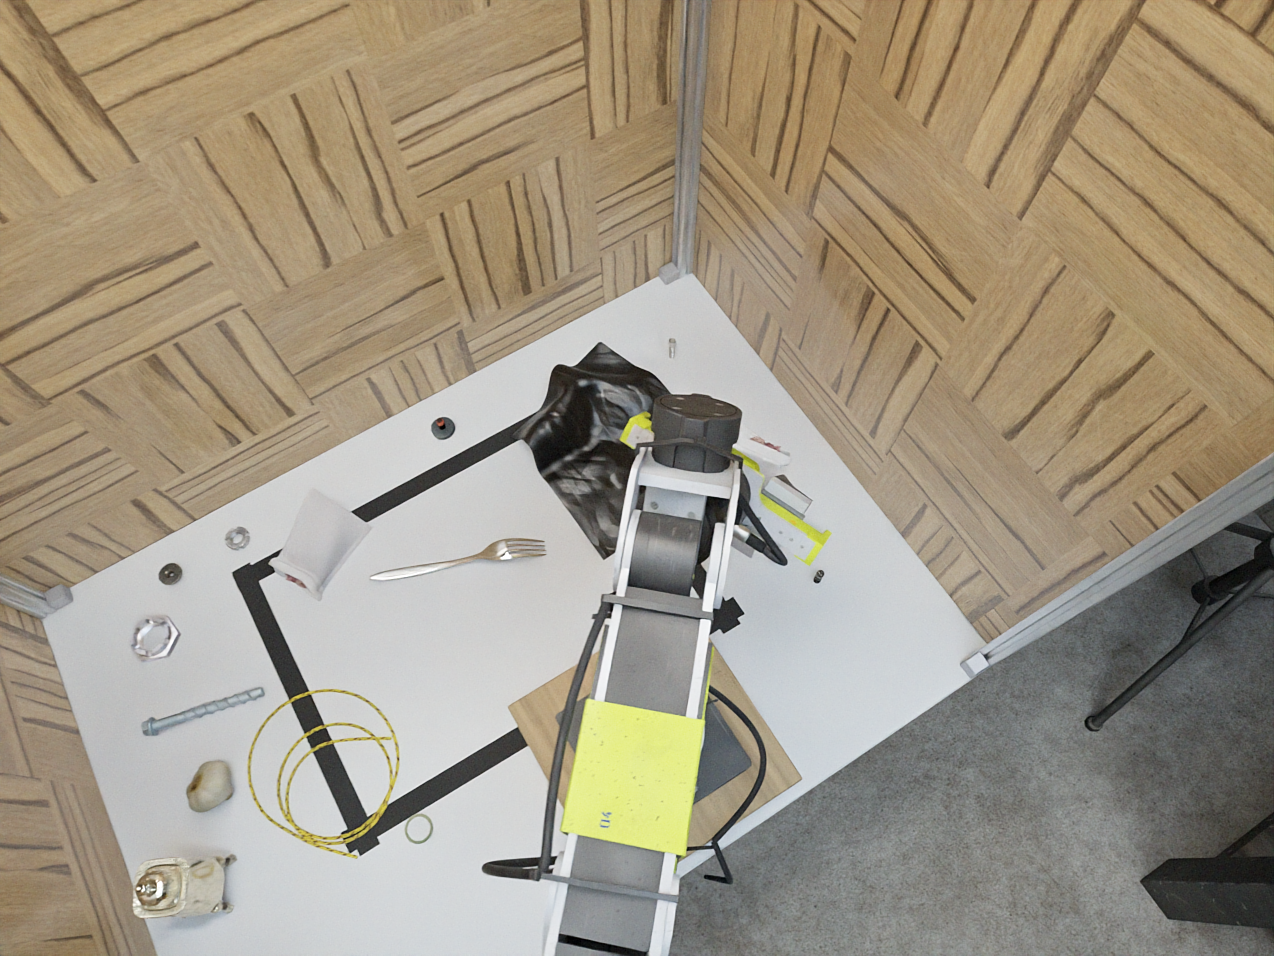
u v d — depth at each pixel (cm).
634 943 46.2
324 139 68.8
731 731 86.1
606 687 52.2
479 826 86.0
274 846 85.8
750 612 93.7
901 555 95.7
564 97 78.9
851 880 148.3
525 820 86.1
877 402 86.5
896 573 94.9
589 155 86.8
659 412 60.0
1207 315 48.5
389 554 97.7
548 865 46.9
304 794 87.7
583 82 78.6
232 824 86.8
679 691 52.0
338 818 86.7
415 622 94.5
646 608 53.6
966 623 92.5
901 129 63.2
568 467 100.9
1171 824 150.0
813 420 101.9
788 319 94.5
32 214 60.8
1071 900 145.9
